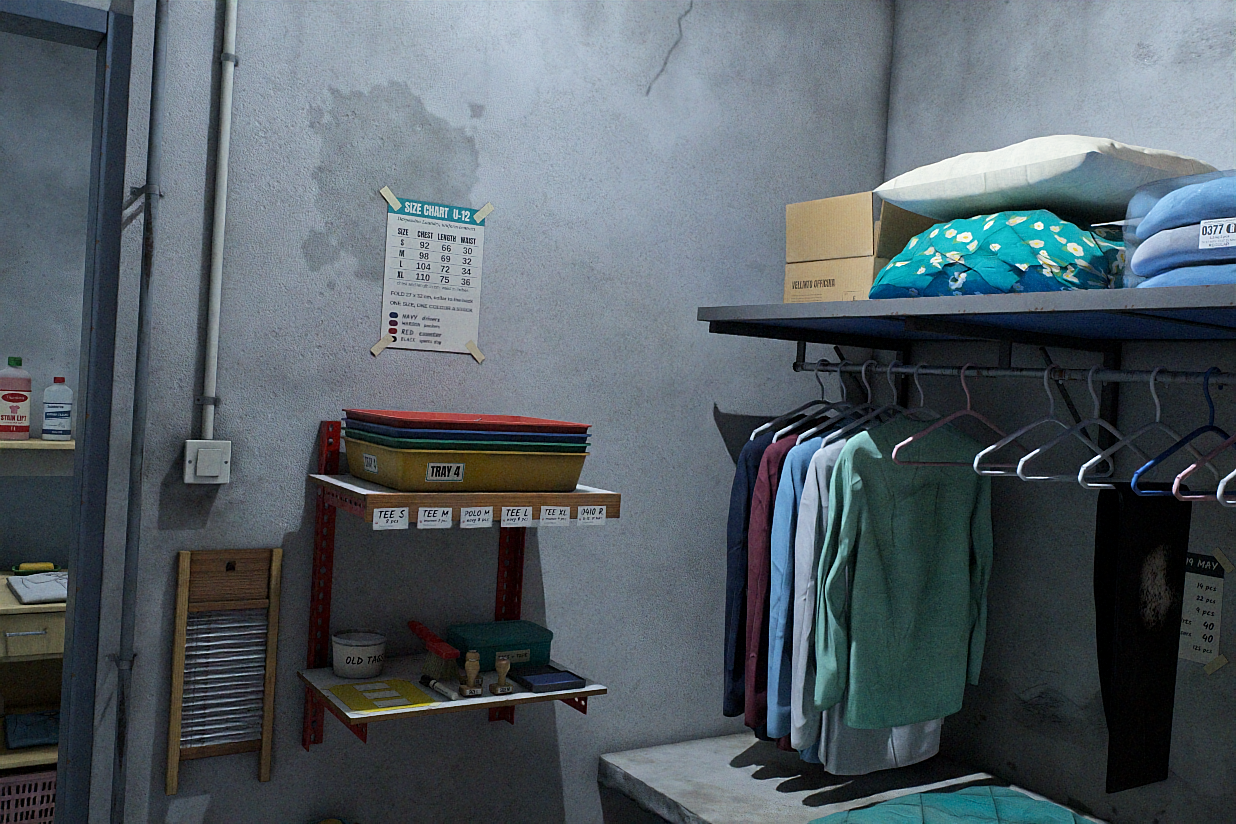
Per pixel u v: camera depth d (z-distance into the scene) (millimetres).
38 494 3450
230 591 1998
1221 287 1449
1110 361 2268
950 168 2022
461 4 2203
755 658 2317
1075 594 2341
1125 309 1571
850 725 2169
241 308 1998
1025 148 1871
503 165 2270
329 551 2105
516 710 2347
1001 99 2563
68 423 3399
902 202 2138
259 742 2030
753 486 2388
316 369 2078
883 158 2865
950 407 2649
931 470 2278
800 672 2194
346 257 2099
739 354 2633
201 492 1974
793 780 2380
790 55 2677
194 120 1939
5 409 3284
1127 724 1779
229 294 1985
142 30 1886
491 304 2270
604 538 2448
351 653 2001
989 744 2510
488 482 1910
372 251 2127
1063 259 1772
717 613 2633
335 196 2082
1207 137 2143
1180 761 2132
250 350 2010
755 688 2325
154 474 1930
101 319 1868
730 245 2603
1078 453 2350
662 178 2488
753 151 2628
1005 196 1932
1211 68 2142
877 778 2426
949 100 2694
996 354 2542
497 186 2265
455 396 2236
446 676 2022
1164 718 1837
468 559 2269
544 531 2364
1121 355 2276
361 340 2123
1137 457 2236
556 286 2352
